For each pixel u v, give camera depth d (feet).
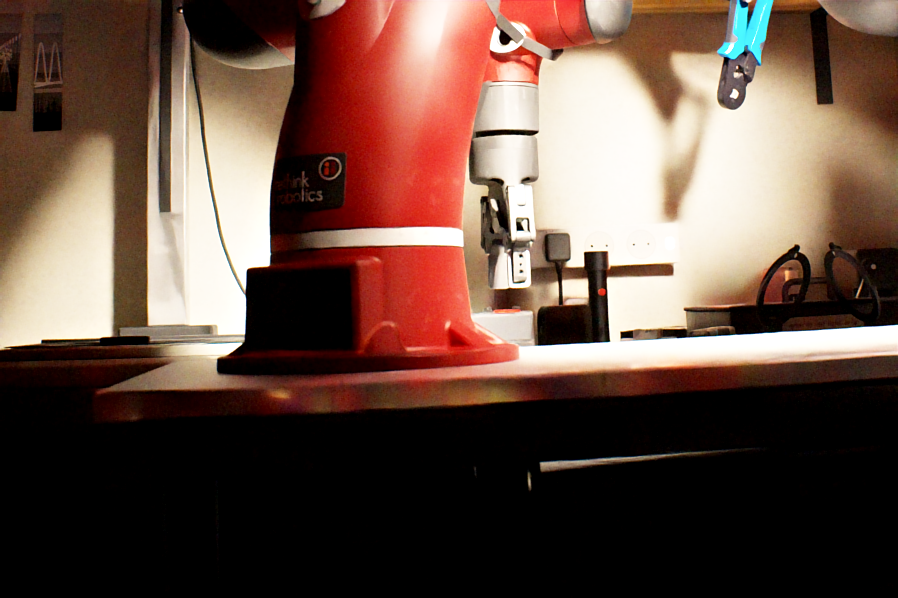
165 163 5.499
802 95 6.340
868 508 4.139
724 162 6.226
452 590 3.886
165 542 2.206
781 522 4.093
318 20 2.949
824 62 6.373
